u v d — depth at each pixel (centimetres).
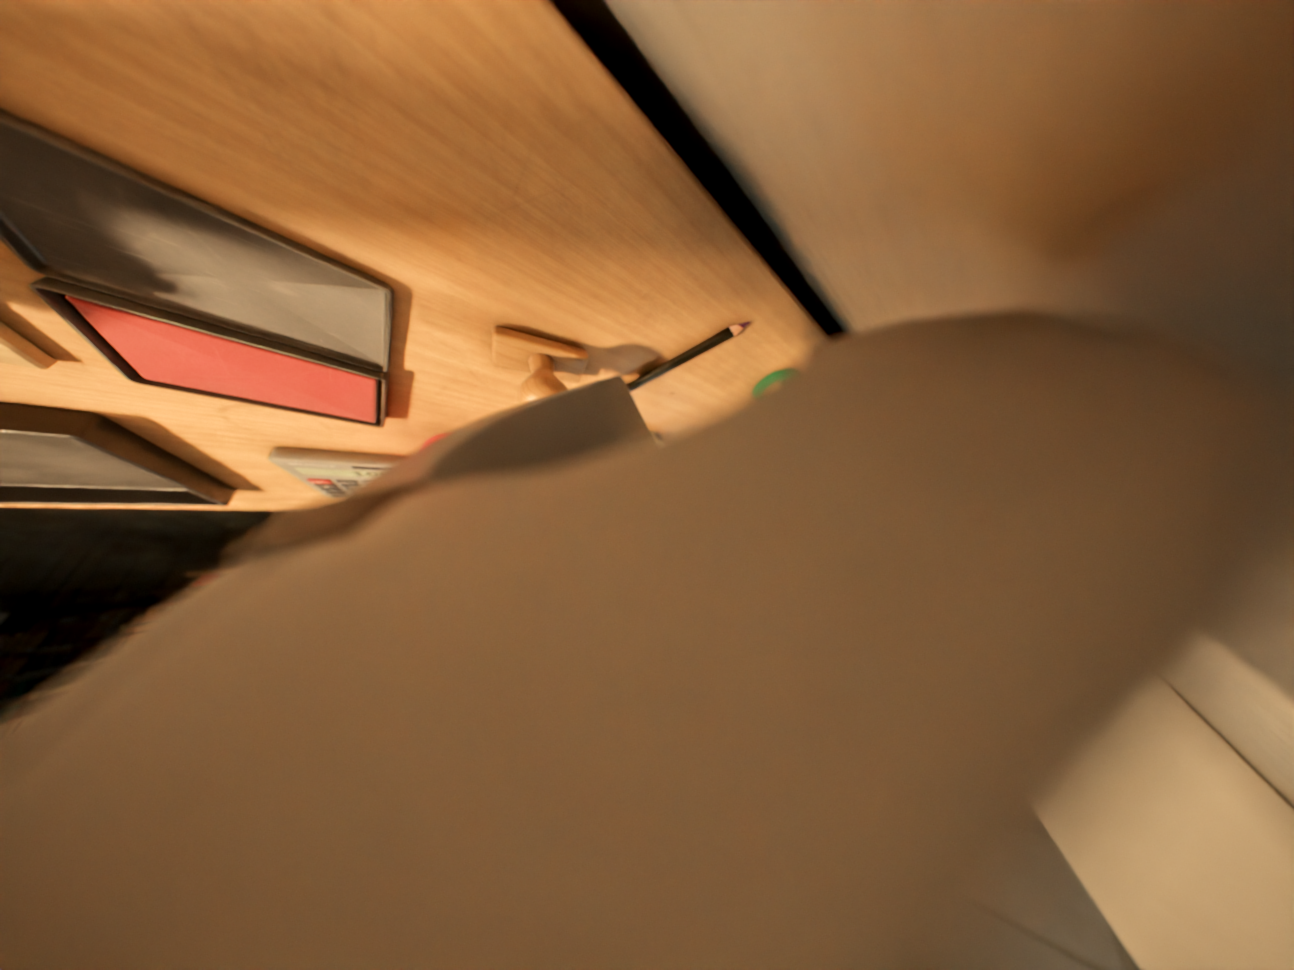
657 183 11.6
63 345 14.1
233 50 7.7
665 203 12.3
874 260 7.8
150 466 21.6
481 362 19.1
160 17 7.1
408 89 8.6
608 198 11.8
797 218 10.2
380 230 11.7
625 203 12.1
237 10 7.2
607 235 13.1
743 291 16.9
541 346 17.1
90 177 9.2
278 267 12.2
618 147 10.5
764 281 16.5
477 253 13.0
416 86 8.6
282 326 14.6
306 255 11.6
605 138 10.2
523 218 12.1
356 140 9.4
